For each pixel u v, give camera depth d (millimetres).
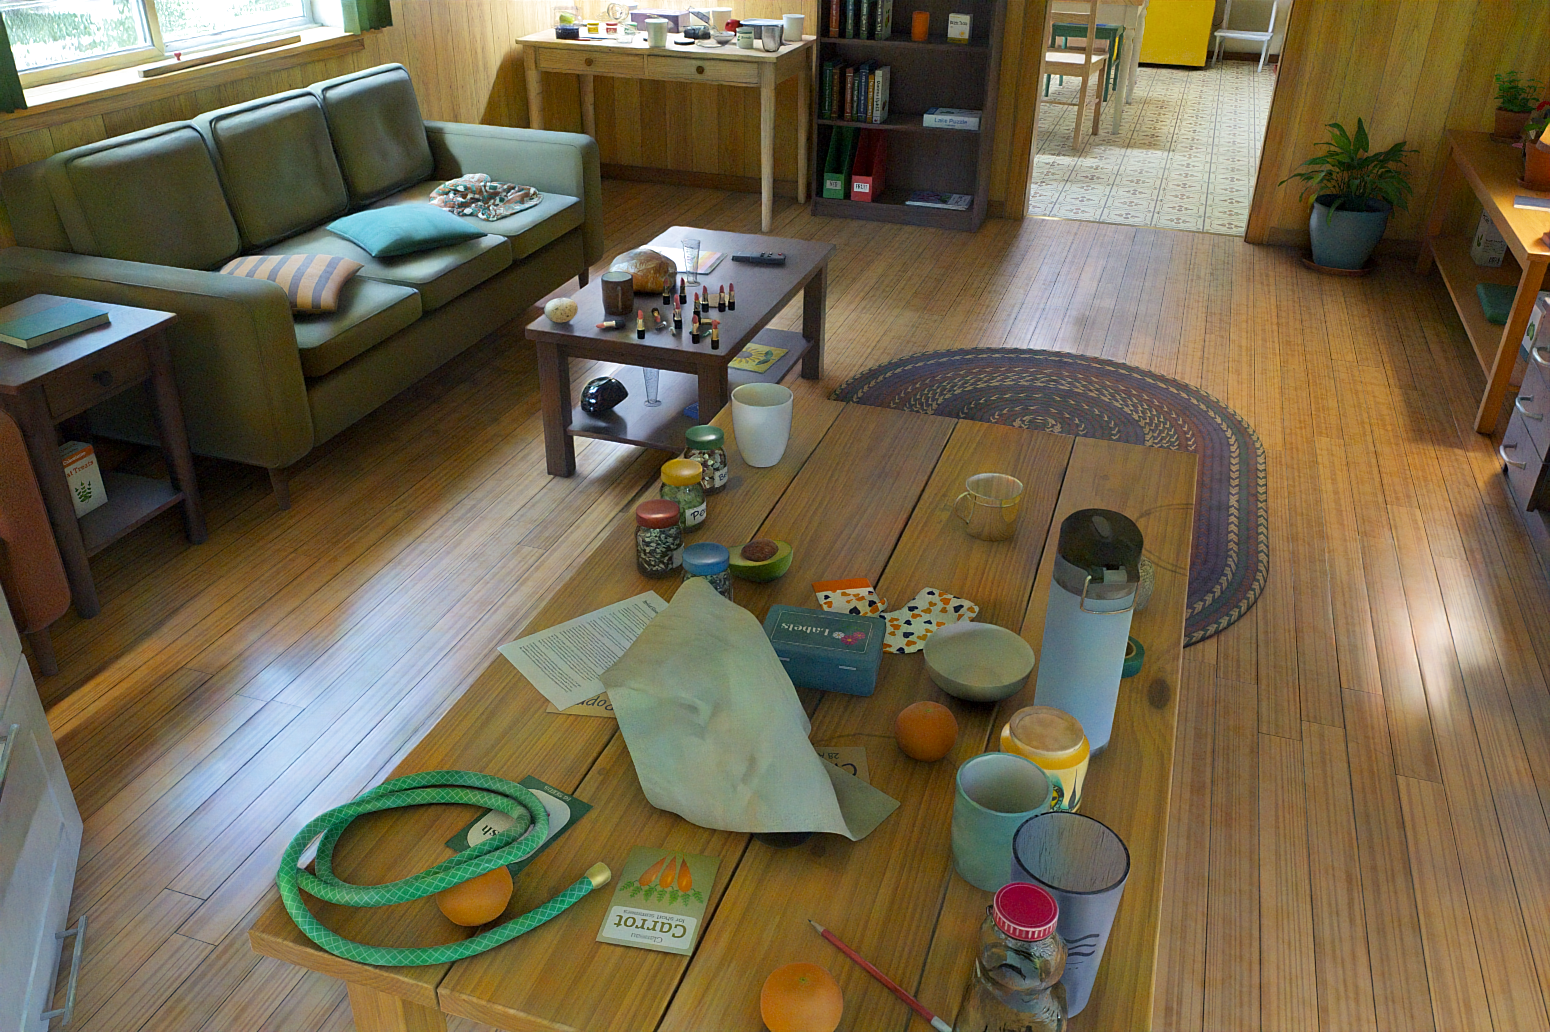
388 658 2657
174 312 2953
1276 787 2334
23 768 1936
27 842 1897
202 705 2509
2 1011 1677
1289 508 3299
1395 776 2365
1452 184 4876
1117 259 5189
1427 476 3473
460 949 1025
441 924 1065
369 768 2350
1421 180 5105
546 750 1266
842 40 5305
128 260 3231
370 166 4115
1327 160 4973
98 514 2882
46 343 2647
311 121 3856
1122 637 1188
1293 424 3766
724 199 5940
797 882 1112
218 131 3541
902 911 1083
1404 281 4982
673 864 1125
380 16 4408
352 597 2865
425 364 3634
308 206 3851
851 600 1489
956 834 1100
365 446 3555
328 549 3052
